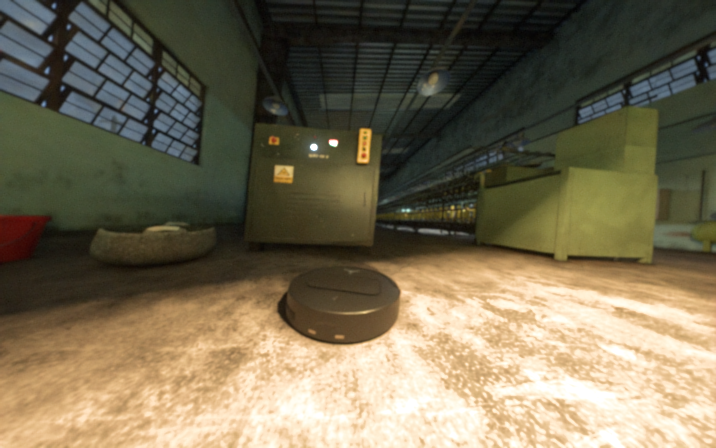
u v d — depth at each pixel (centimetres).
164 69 248.1
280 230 115.0
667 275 107.9
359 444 19.2
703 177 319.3
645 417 23.5
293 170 115.8
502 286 72.7
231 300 49.6
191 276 66.5
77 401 22.0
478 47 618.5
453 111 1004.0
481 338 38.3
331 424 20.9
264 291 56.6
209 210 354.3
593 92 482.2
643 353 36.1
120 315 40.1
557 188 144.3
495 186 212.7
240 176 450.4
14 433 18.6
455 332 40.0
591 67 485.2
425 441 19.7
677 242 340.1
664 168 360.9
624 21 432.7
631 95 419.4
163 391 23.7
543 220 152.2
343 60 633.6
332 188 118.2
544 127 588.0
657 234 362.2
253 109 483.4
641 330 44.7
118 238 67.3
